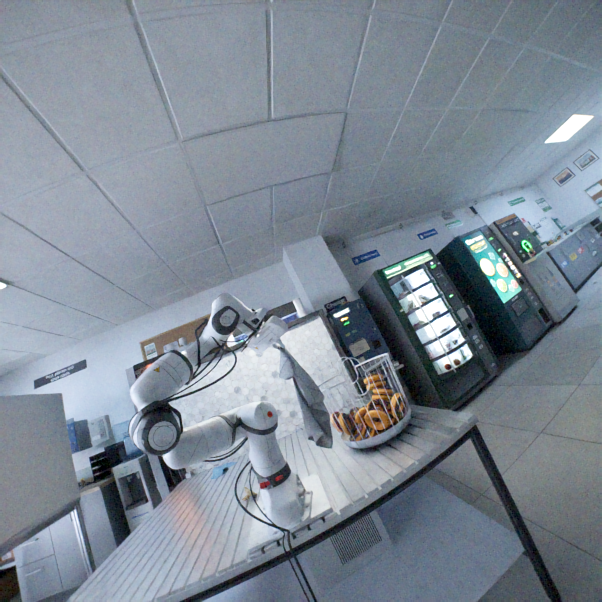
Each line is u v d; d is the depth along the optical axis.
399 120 1.713
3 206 0.917
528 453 1.100
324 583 0.731
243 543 0.534
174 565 0.512
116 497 1.731
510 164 3.448
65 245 1.344
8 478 0.979
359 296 3.215
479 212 4.243
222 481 1.113
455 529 0.745
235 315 0.787
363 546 0.801
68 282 1.642
